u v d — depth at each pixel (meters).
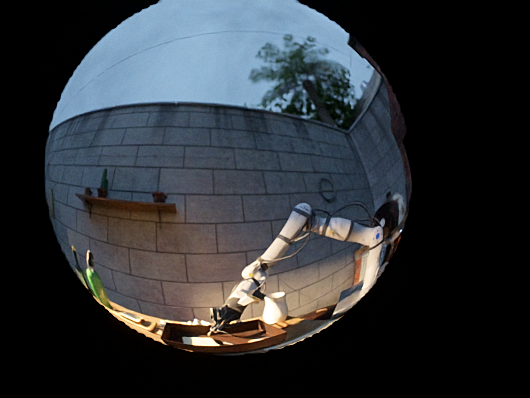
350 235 0.518
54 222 0.660
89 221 0.952
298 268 1.145
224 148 1.563
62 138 1.176
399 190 1.079
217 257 1.103
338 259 1.220
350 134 2.256
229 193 1.363
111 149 1.315
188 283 0.961
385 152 1.452
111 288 0.720
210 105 1.799
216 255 1.109
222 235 1.191
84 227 0.904
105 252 0.885
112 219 1.040
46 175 0.804
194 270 1.021
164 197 1.134
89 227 0.927
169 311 0.790
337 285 1.060
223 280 1.022
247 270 0.587
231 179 1.426
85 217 0.951
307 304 0.953
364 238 0.497
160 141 1.464
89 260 0.399
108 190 1.139
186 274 0.996
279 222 1.322
